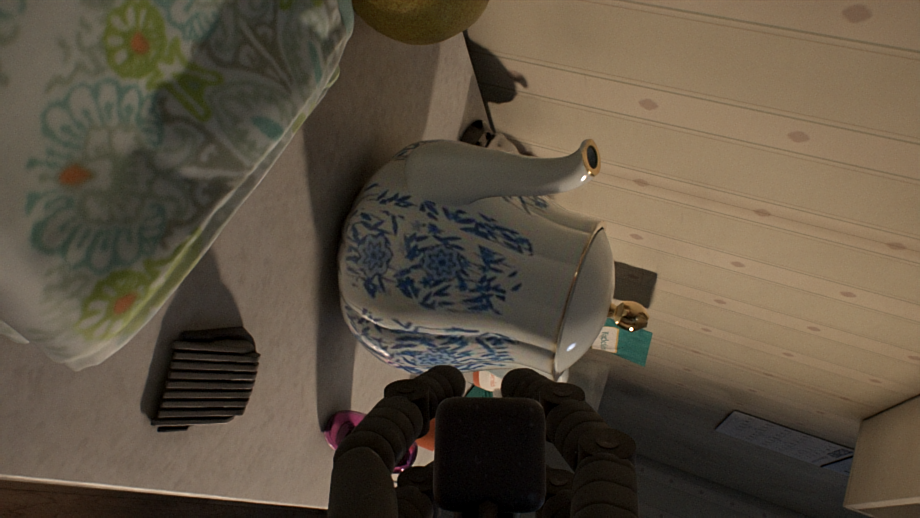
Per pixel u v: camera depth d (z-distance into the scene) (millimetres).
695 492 2527
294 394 426
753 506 2476
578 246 376
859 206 556
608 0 448
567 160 331
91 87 190
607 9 456
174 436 328
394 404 236
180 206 229
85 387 268
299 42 264
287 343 401
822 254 652
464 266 370
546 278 372
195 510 1812
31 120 174
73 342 206
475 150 356
